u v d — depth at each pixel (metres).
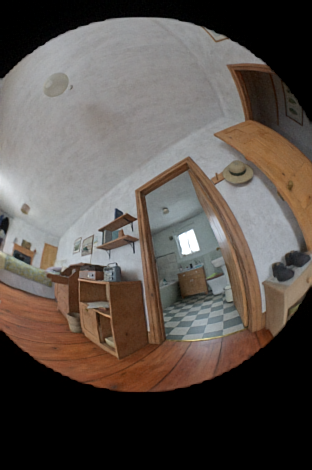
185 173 1.923
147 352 0.269
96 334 0.395
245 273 0.407
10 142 0.769
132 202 1.653
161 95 0.983
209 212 1.214
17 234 2.409
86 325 0.502
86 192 2.303
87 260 1.738
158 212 2.855
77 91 0.739
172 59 0.447
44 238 3.611
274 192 0.424
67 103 0.838
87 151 1.573
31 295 0.864
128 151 1.702
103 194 2.416
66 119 1.039
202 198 1.303
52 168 1.640
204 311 0.855
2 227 1.754
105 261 1.409
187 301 1.619
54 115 0.904
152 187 1.591
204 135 1.304
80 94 0.795
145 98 1.022
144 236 1.187
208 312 0.772
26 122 0.719
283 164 0.281
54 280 0.822
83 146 1.485
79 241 2.351
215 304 0.924
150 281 0.862
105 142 1.513
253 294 0.260
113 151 1.664
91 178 2.031
